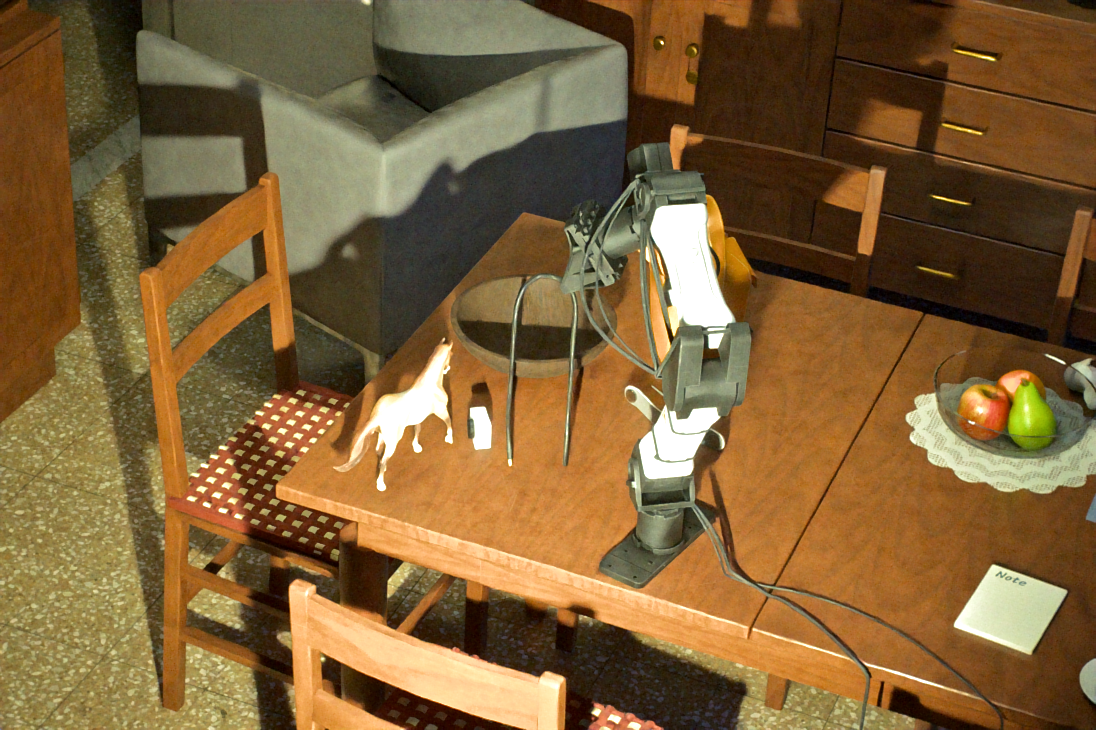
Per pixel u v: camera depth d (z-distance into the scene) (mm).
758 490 3312
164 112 4586
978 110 4684
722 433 3427
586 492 3285
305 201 4383
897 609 3104
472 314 3580
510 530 3202
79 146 5677
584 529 3213
